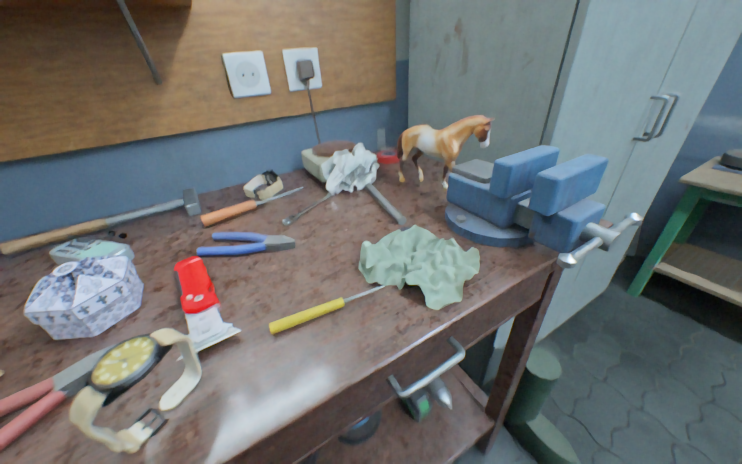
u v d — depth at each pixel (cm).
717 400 95.0
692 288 137.2
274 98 65.5
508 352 63.1
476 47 60.0
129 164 58.5
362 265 38.4
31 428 23.4
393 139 89.4
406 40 77.7
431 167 69.9
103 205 59.2
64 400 25.2
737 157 106.0
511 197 37.4
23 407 24.9
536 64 50.7
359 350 27.4
